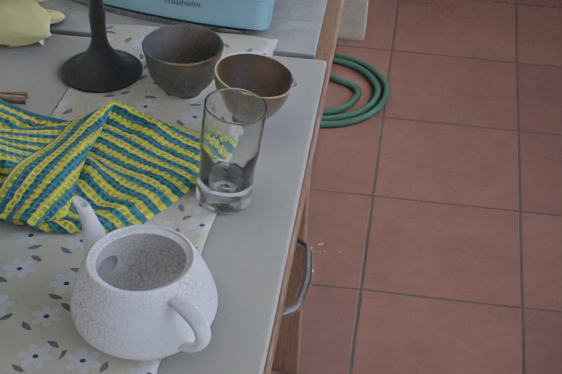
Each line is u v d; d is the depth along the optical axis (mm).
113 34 1627
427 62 3166
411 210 2689
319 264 2539
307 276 1397
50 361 1162
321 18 1683
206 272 1167
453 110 2998
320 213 2670
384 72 3121
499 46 3240
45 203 1296
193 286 1140
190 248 1168
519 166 2829
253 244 1308
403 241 2606
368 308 2442
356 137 2895
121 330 1124
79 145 1370
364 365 2320
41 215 1290
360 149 2859
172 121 1476
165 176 1370
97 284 1127
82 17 1662
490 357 2348
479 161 2839
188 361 1172
